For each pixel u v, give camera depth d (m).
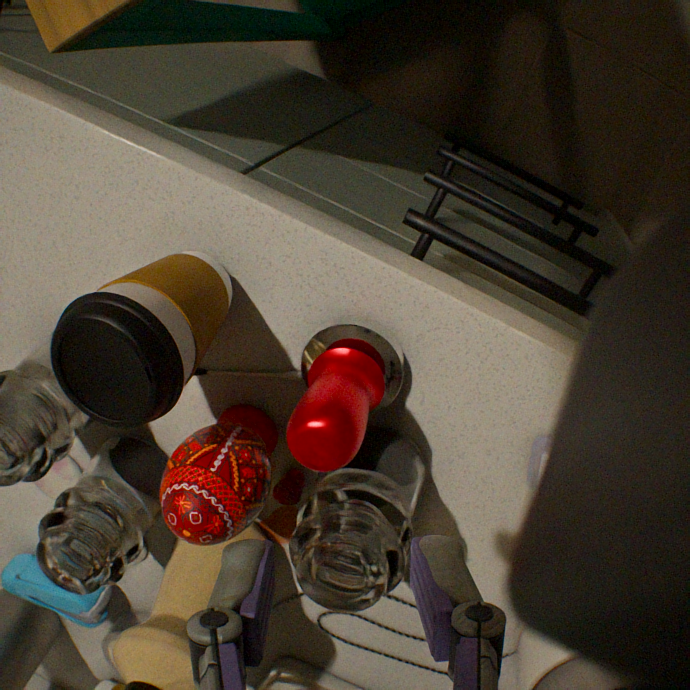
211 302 0.316
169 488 0.324
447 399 0.363
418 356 0.354
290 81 0.867
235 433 0.351
